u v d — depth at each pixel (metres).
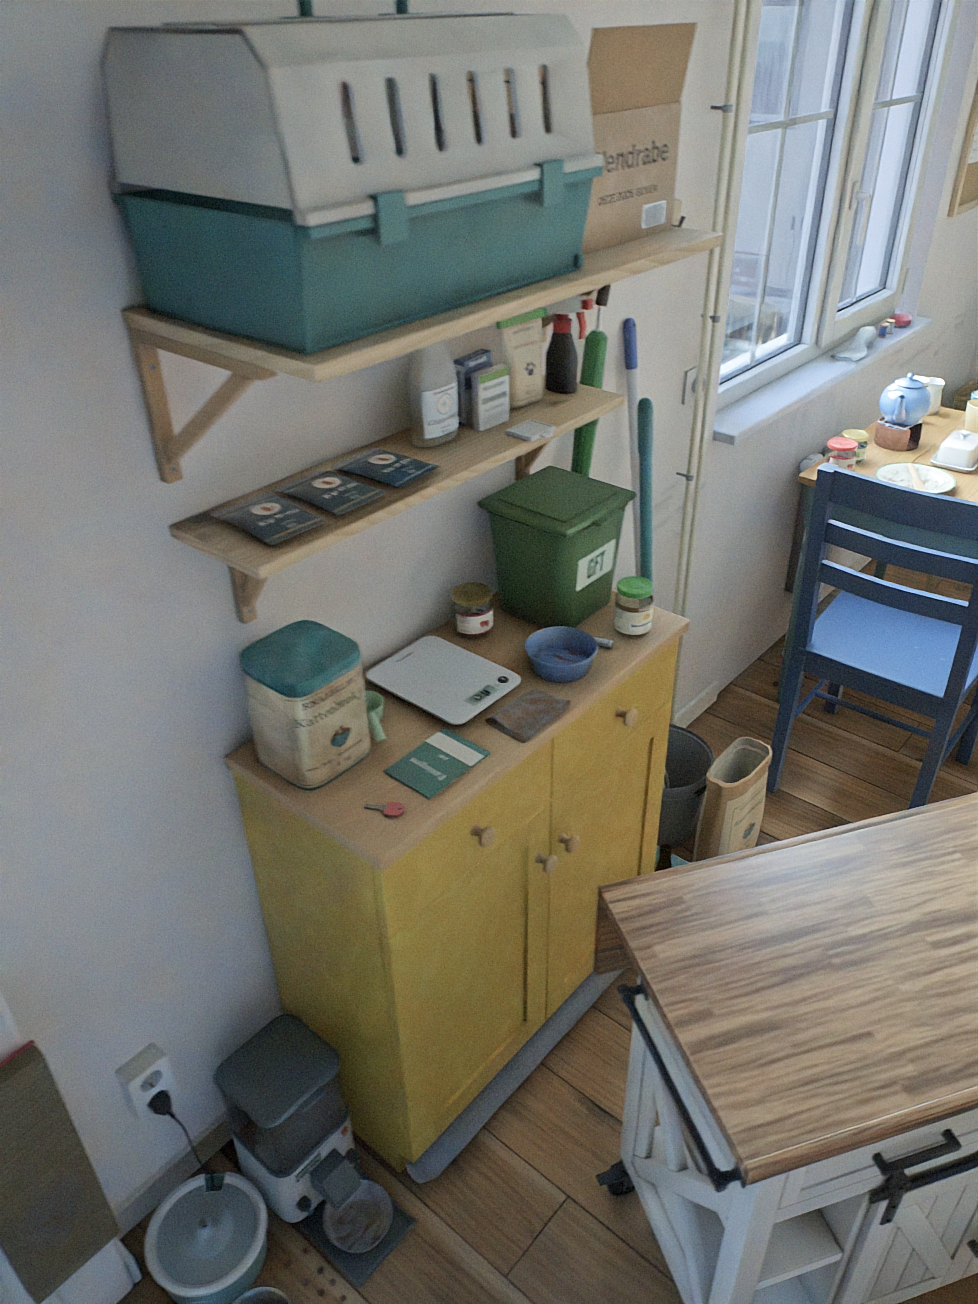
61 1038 1.498
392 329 1.074
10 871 1.322
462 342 1.631
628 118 1.327
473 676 1.660
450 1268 1.707
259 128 0.900
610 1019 2.115
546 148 1.143
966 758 2.775
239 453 1.366
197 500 1.341
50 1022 1.470
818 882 1.514
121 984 1.555
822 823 2.601
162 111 0.979
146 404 1.222
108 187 1.101
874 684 2.406
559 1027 2.039
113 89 1.015
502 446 1.526
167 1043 1.688
